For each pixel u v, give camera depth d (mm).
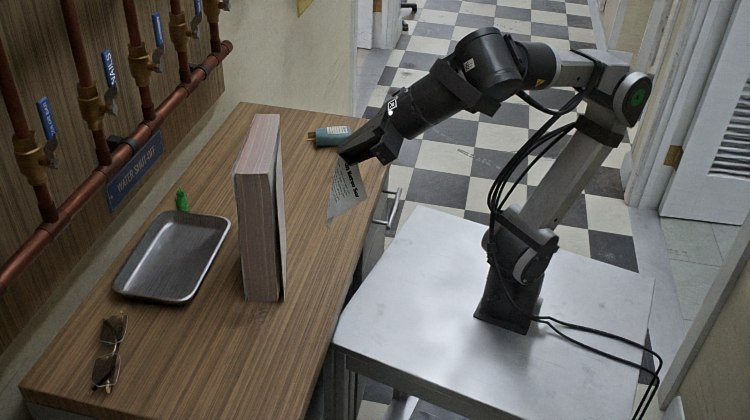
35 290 815
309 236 1066
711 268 2254
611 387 935
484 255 1159
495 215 961
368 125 816
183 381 824
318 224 1092
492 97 721
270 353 868
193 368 842
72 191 863
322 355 881
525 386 932
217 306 932
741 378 1344
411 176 2631
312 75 2061
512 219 975
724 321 1481
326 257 1027
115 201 969
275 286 926
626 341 1003
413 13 4101
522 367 959
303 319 920
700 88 2183
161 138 1083
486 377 942
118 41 914
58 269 859
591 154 909
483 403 908
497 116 3065
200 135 1291
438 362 961
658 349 1939
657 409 1768
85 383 813
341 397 1057
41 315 864
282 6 1659
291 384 829
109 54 772
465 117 3043
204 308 928
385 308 1045
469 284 1098
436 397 950
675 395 1710
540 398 916
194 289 922
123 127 966
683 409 1637
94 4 842
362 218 1110
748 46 2027
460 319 1032
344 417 1091
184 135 1179
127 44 938
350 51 2559
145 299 923
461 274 1117
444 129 2944
